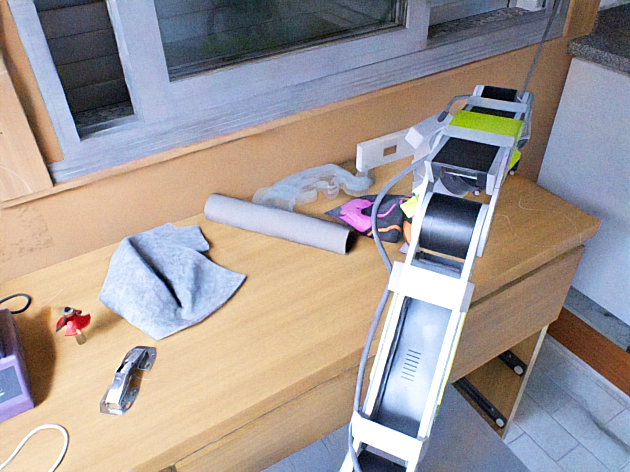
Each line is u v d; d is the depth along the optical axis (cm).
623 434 142.0
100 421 65.0
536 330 106.1
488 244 89.6
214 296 81.0
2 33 70.1
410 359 52.2
